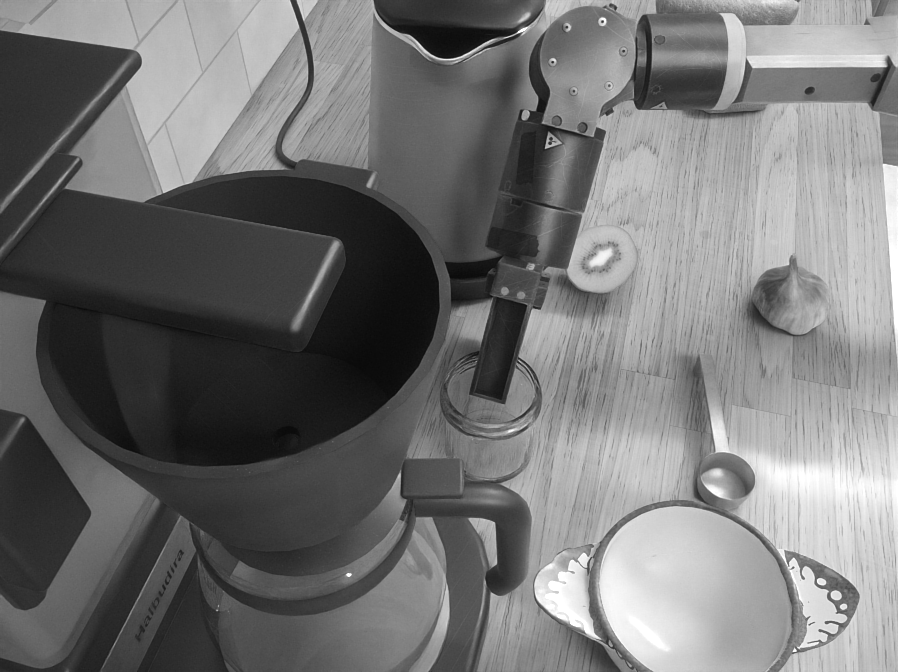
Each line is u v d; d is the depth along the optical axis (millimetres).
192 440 365
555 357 669
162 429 355
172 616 491
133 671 456
